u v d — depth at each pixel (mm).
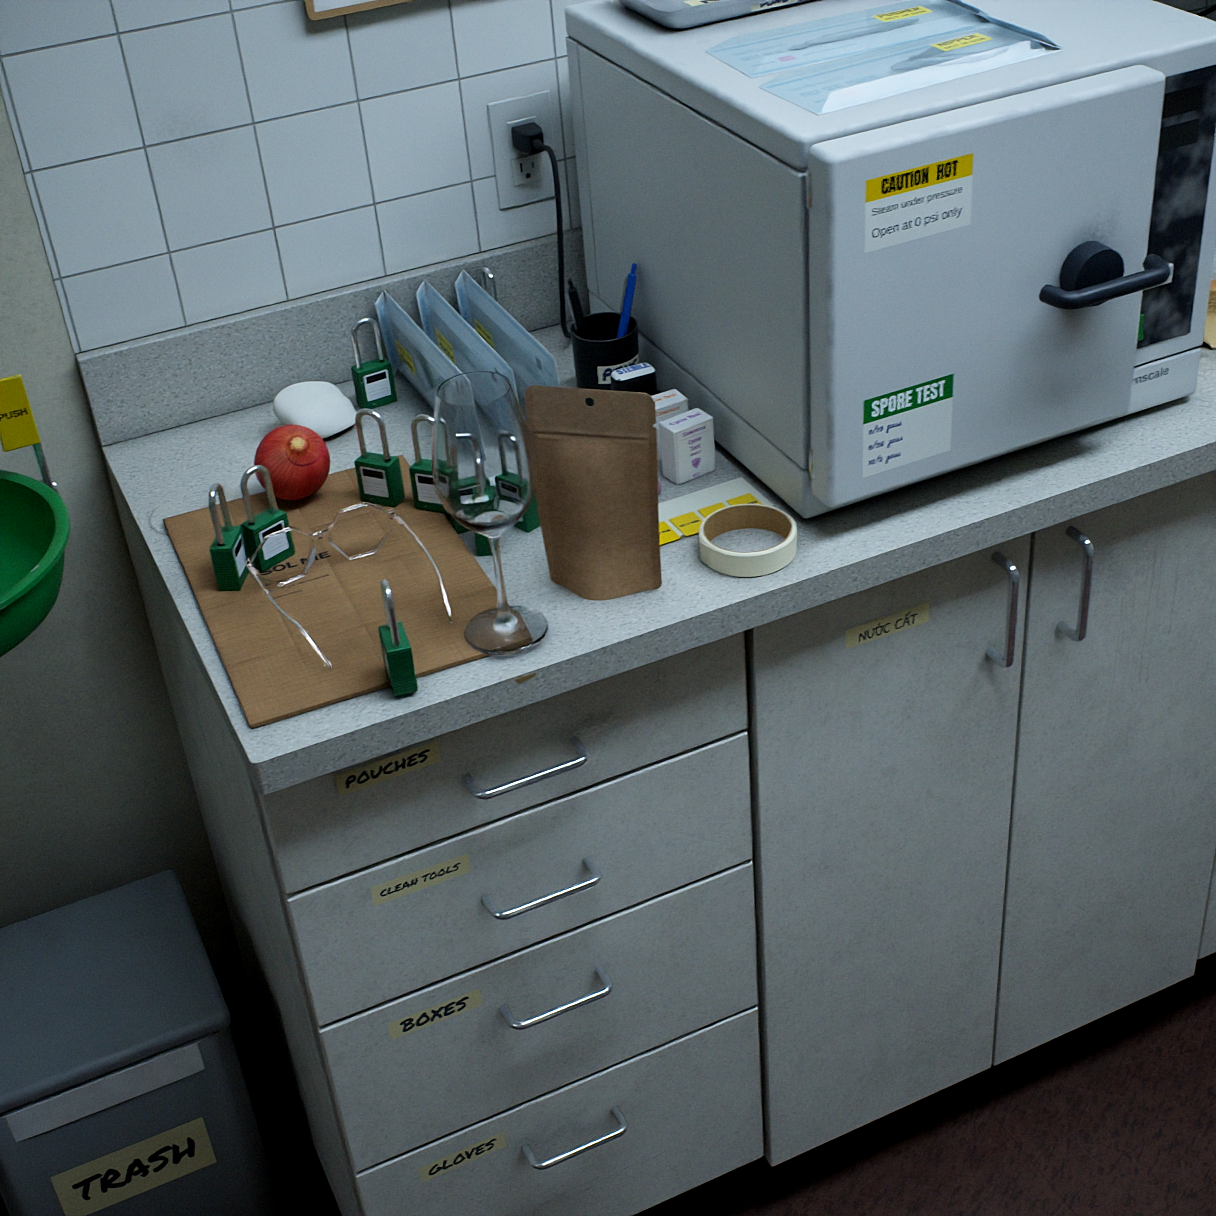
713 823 1626
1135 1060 2152
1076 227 1456
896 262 1393
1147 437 1635
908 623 1598
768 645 1537
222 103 1669
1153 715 1830
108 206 1671
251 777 1363
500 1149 1728
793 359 1466
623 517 1435
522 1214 1795
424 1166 1689
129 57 1611
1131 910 1995
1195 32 1482
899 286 1406
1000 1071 2153
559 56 1793
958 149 1364
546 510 1455
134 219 1688
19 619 1468
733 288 1532
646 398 1374
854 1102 1947
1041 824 1840
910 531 1531
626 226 1712
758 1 1609
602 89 1665
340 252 1796
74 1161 1797
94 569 1856
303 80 1691
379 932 1512
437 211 1820
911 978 1876
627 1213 1873
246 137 1695
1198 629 1790
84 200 1658
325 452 1616
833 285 1378
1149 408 1680
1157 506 1668
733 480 1624
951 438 1514
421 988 1574
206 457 1740
